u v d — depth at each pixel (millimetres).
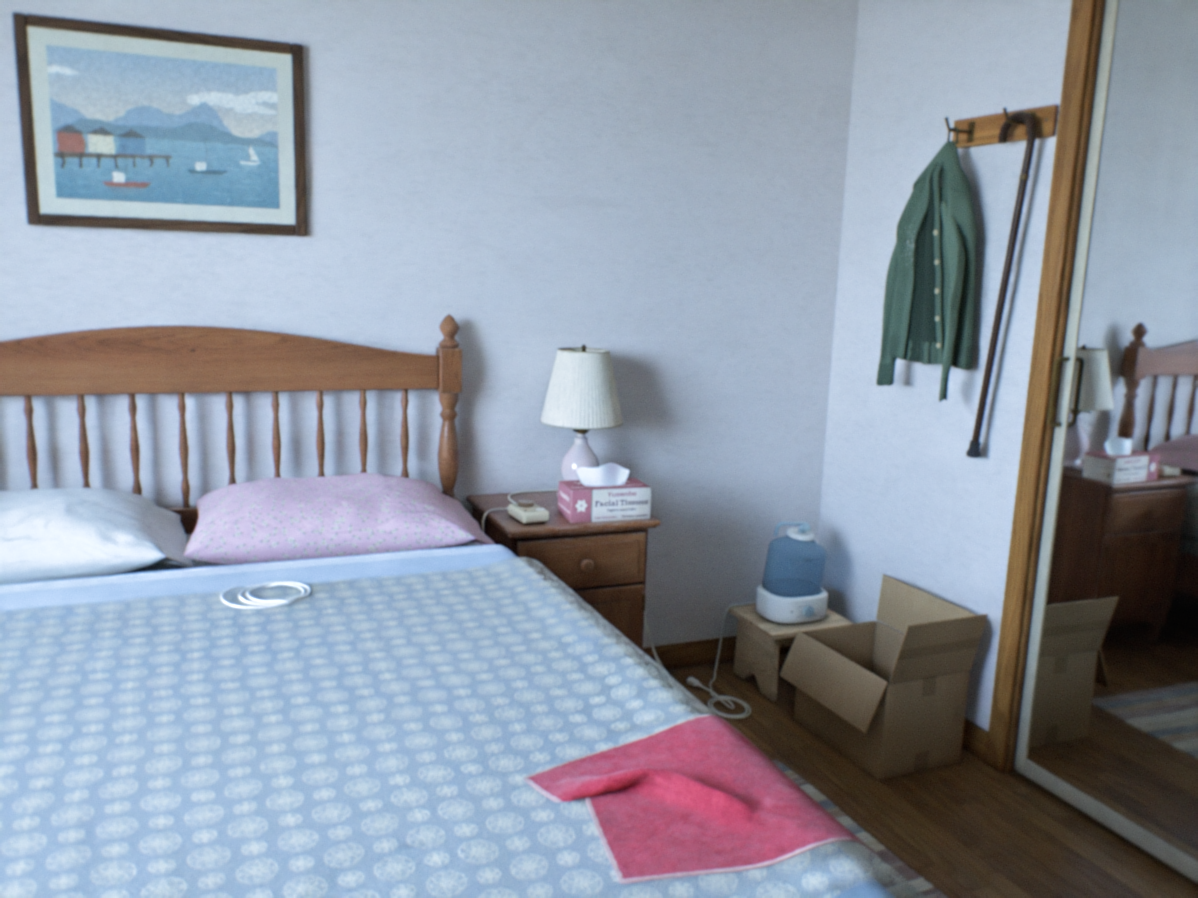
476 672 1558
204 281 2470
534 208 2760
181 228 2409
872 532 3080
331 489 2343
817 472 3297
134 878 1024
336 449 2672
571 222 2809
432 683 1512
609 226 2855
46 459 2407
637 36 2784
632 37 2779
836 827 1137
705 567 3196
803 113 3031
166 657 1576
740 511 3208
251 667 1554
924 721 2583
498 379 2811
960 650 2563
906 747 2574
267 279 2526
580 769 1263
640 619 2674
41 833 1097
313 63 2474
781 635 2948
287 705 1430
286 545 2127
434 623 1768
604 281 2881
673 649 3192
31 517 2001
